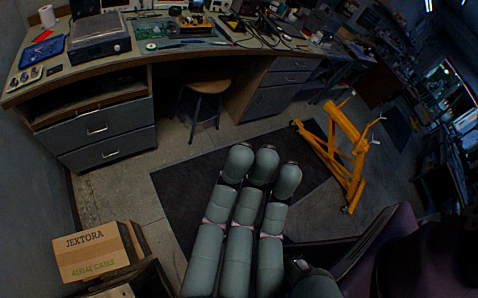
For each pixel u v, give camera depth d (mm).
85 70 455
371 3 1409
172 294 758
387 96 2332
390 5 1379
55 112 527
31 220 406
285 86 1253
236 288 81
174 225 1039
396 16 1648
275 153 96
